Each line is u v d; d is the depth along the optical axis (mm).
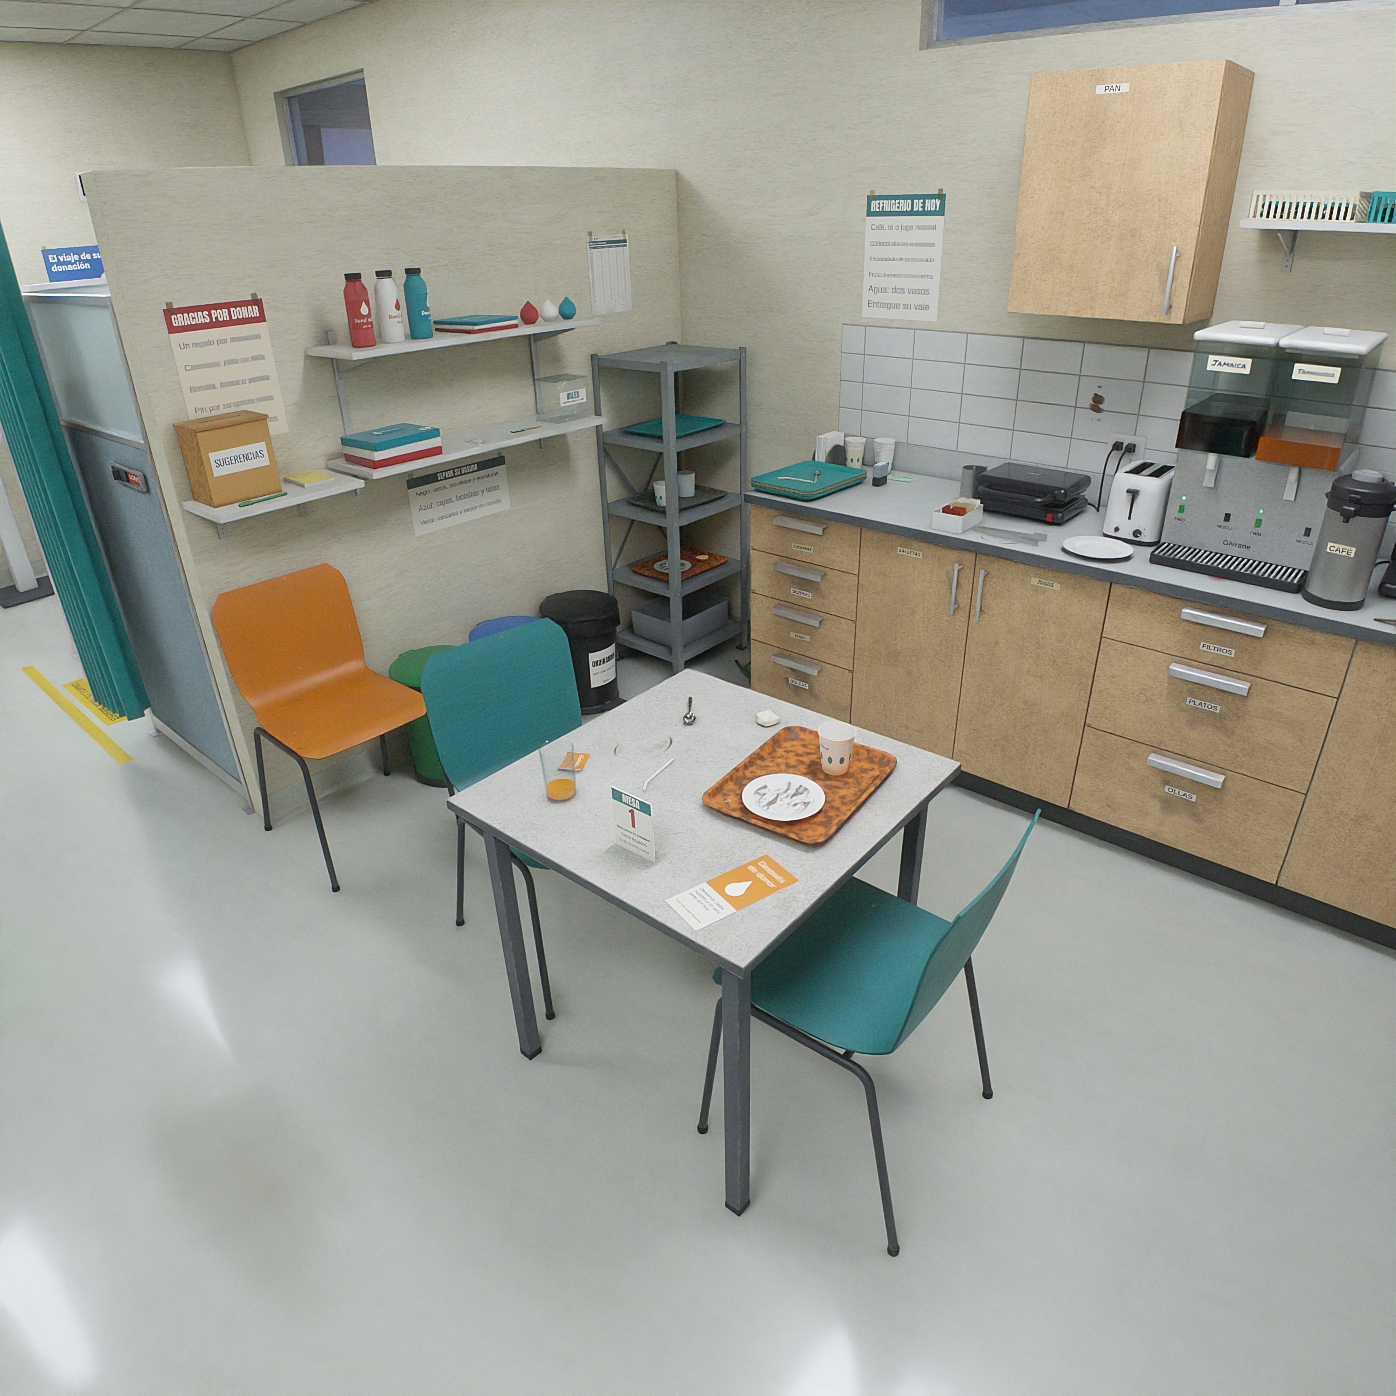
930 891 2679
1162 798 2614
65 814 3125
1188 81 2157
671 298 3763
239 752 2989
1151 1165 1874
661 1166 1916
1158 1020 2220
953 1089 2067
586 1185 1880
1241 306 2518
